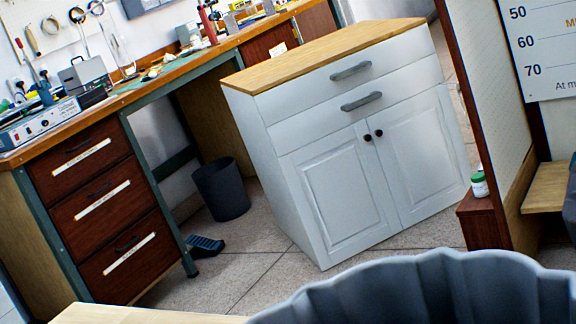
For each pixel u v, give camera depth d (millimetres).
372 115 2417
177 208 3640
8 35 2866
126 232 2593
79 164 2443
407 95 2447
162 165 3514
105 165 2543
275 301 2412
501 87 1895
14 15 2891
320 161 2394
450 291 421
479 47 1774
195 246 3141
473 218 1832
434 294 421
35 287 2609
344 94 2366
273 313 428
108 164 2555
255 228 3174
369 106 2408
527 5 1892
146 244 2673
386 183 2496
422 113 2486
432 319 425
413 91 2452
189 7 3890
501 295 392
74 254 2380
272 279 2592
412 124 2478
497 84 1897
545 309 353
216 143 3644
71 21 3158
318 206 2432
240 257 2912
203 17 3150
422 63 2440
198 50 3294
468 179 2612
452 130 2540
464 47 1675
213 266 2926
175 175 3670
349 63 2347
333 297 434
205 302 2613
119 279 2540
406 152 2495
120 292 2536
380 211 2520
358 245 2514
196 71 3023
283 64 2563
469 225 1851
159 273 2711
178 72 2873
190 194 3750
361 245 2518
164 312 706
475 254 395
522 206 1890
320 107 2348
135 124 3468
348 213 2471
